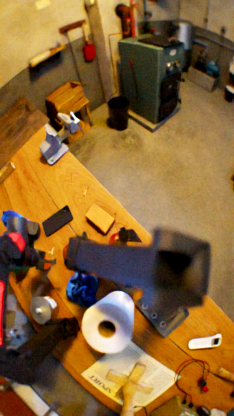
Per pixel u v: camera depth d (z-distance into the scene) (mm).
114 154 1833
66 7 754
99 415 266
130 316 321
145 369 384
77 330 475
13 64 912
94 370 418
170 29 1621
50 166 770
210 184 1567
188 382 348
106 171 1762
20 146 904
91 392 373
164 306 144
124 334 291
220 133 1810
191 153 1730
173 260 190
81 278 538
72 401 278
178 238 172
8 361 145
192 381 346
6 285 239
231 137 1773
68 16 867
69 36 1090
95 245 266
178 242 170
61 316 515
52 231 635
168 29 1741
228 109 1996
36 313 431
